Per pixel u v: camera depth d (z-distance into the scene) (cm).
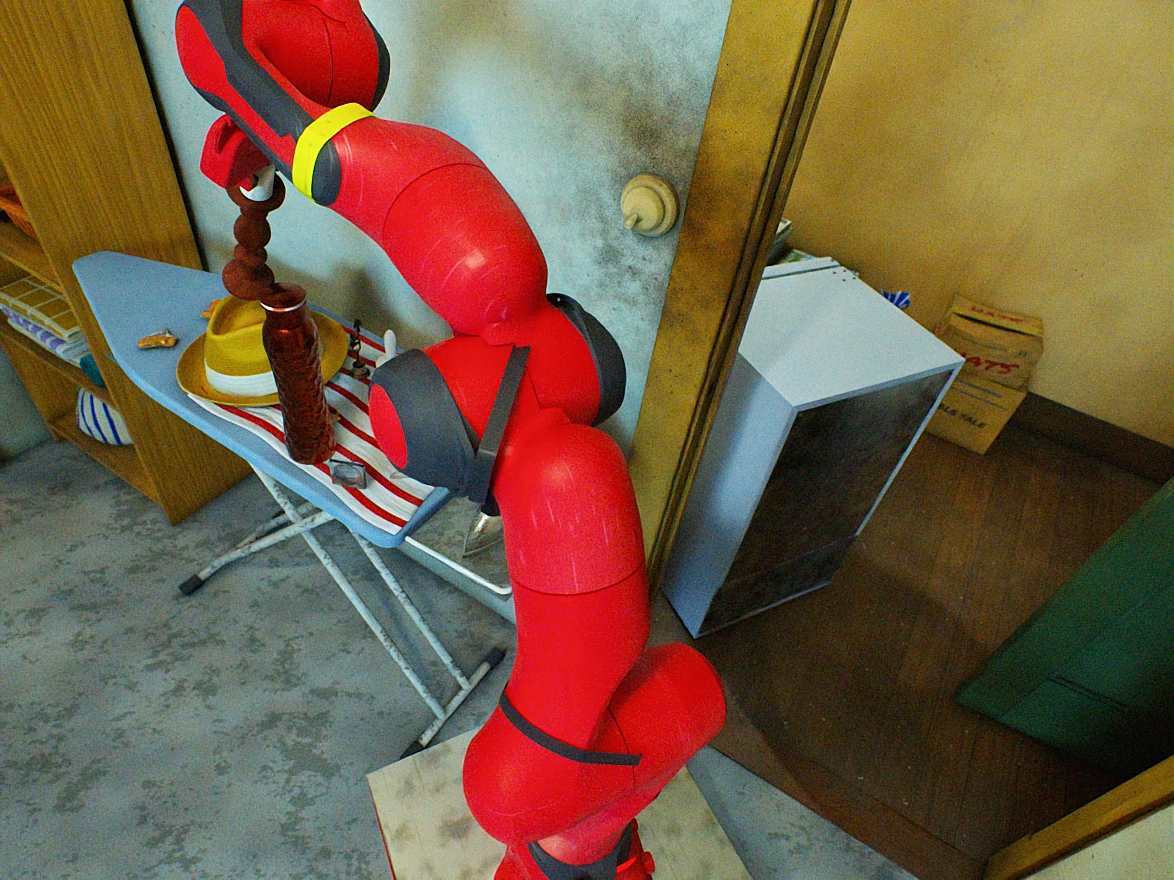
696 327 102.7
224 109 61.1
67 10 124.2
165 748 155.7
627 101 91.3
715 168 88.0
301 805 150.5
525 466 51.0
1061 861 122.5
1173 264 223.9
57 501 200.2
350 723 164.3
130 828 143.9
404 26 103.3
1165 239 221.6
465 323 53.2
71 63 128.1
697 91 85.8
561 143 100.0
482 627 186.6
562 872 73.7
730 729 173.2
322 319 131.5
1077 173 224.2
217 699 164.8
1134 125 210.7
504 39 95.8
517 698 57.8
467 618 188.0
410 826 86.9
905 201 255.9
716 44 81.6
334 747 159.9
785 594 197.1
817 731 175.7
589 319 59.0
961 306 250.4
